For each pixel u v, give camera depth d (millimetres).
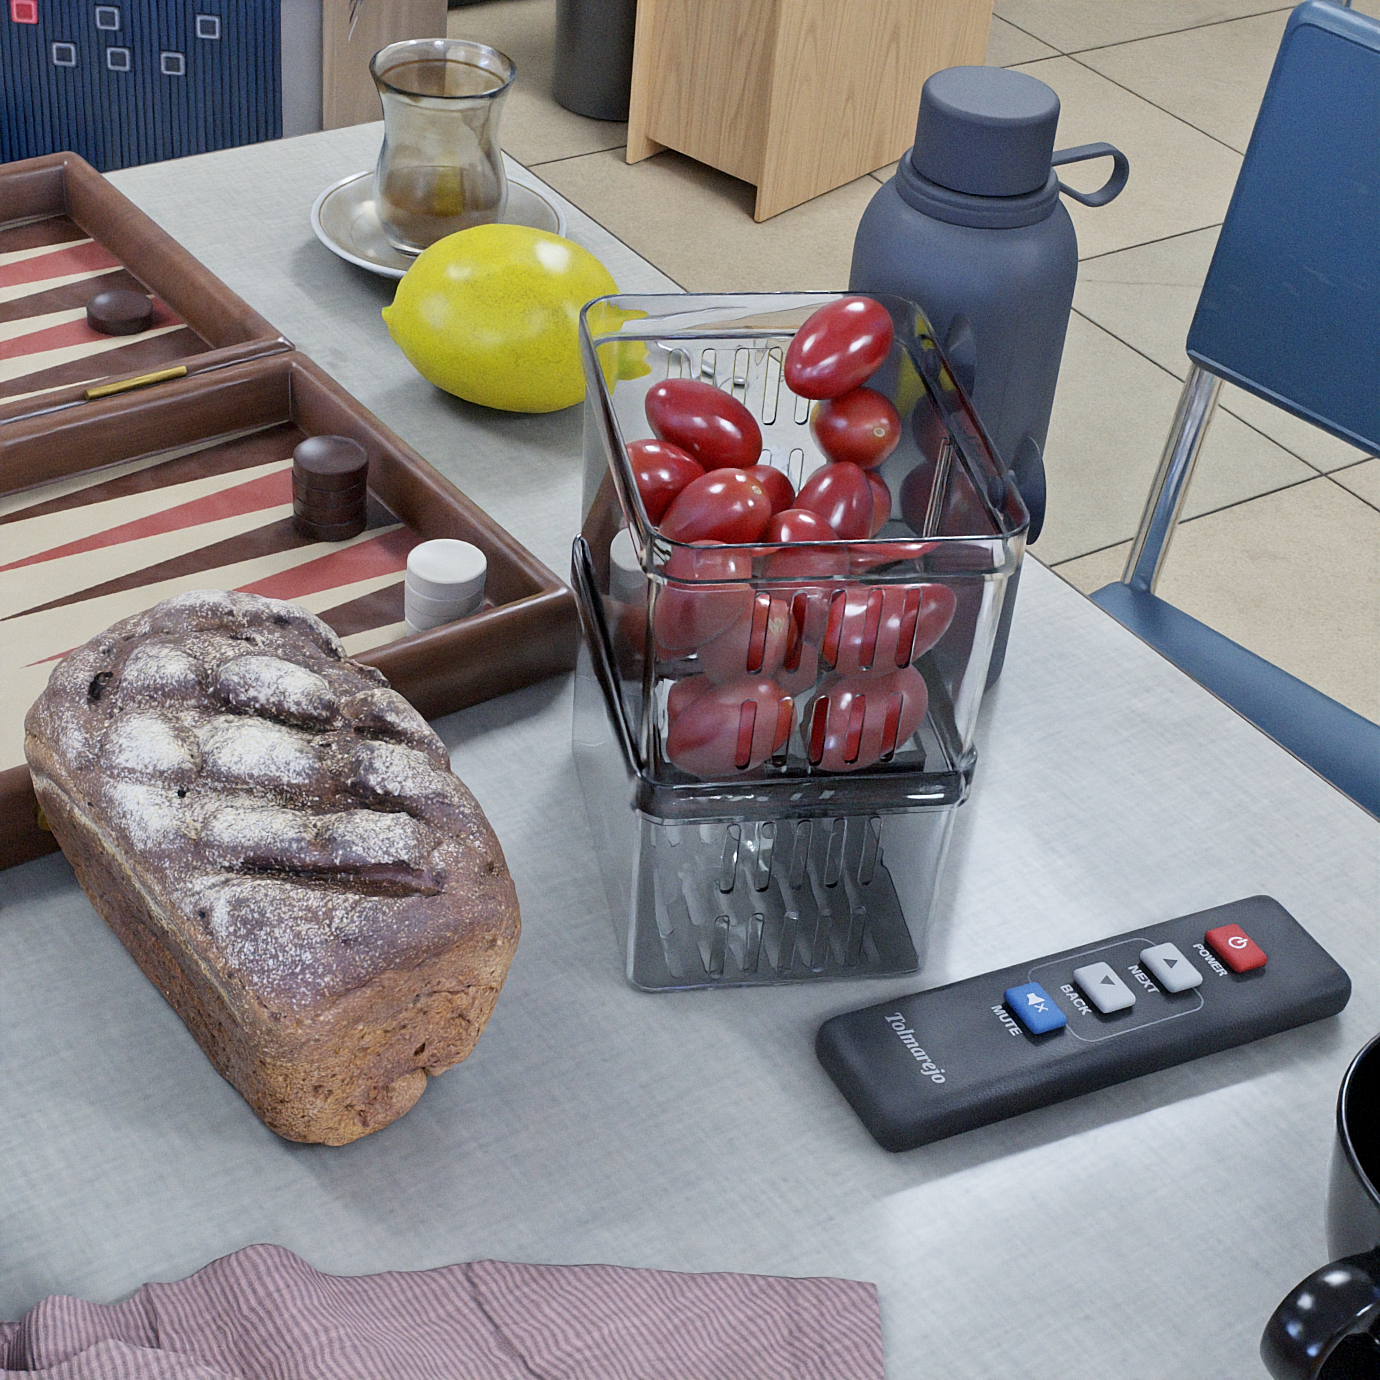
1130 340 2718
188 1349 645
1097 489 2468
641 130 2949
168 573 914
